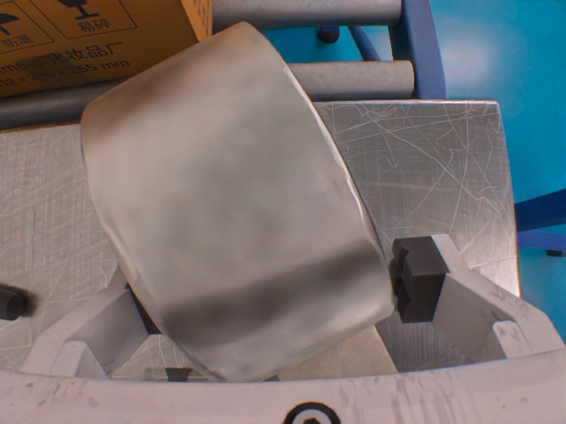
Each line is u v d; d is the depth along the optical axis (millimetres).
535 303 867
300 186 73
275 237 74
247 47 83
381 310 93
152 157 75
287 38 1007
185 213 73
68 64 299
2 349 174
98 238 180
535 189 911
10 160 190
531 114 942
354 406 51
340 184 74
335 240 76
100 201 74
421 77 329
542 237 692
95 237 180
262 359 87
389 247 173
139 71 325
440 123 181
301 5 340
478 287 79
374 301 88
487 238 171
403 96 334
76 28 251
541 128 934
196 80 81
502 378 51
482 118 180
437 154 178
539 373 51
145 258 73
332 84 327
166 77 86
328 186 74
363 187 178
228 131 75
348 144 181
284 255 75
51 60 289
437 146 179
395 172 178
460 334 85
